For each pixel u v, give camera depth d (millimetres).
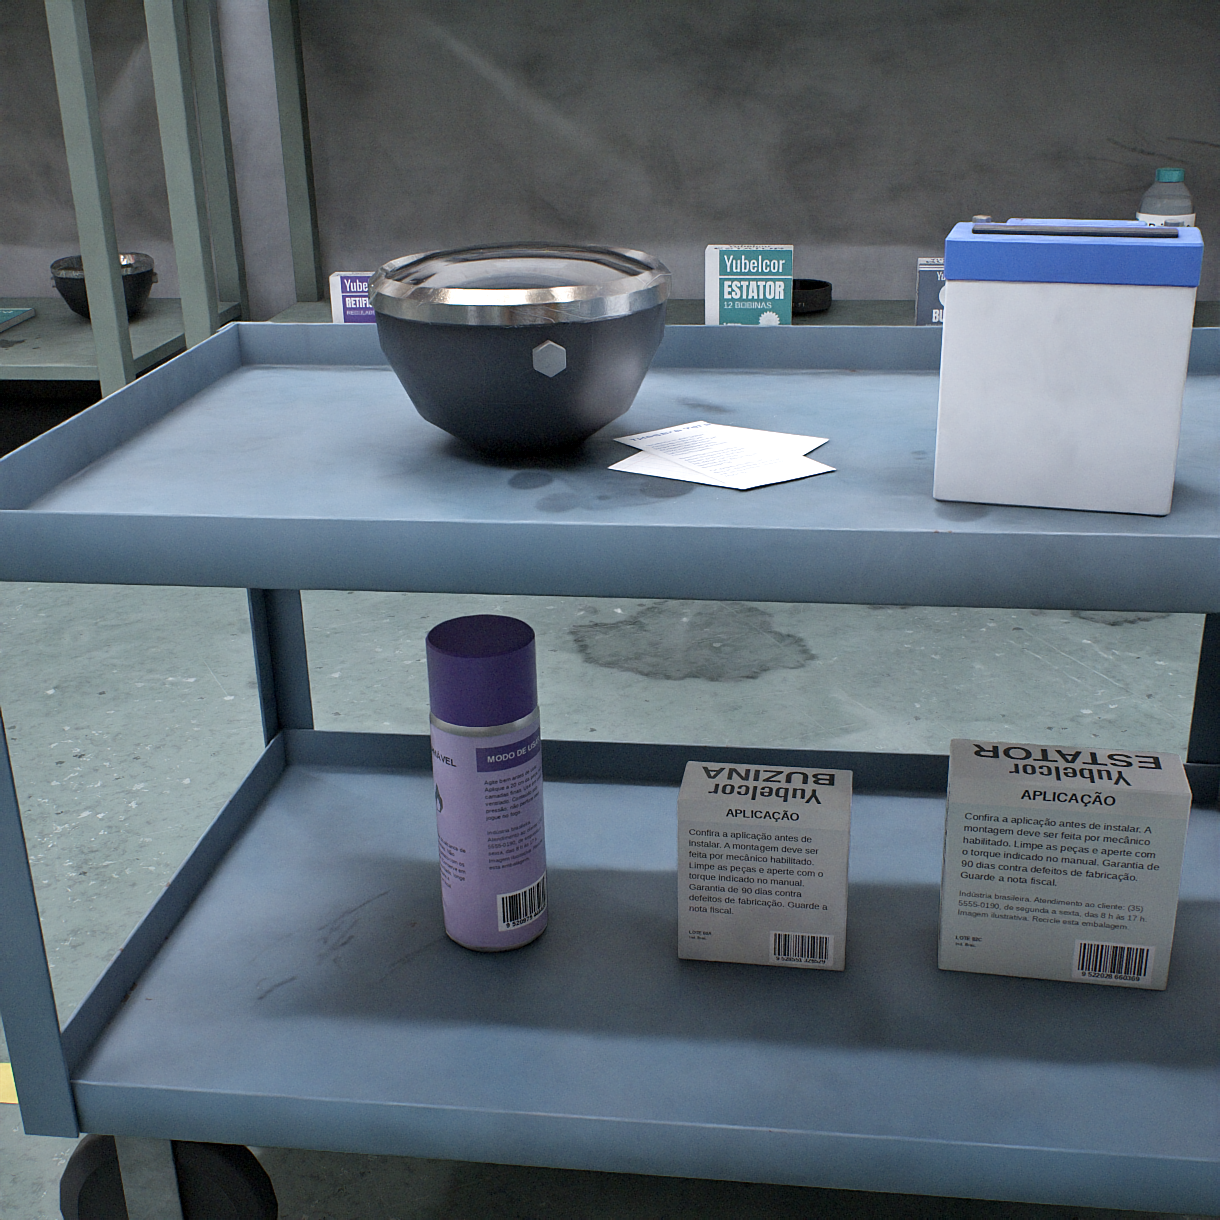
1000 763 893
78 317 2625
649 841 1074
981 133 2554
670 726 1580
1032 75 2511
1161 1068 840
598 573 659
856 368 1024
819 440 867
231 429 921
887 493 779
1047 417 734
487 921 942
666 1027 882
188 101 2129
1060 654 1727
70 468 832
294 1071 853
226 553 678
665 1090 832
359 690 1677
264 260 2786
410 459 854
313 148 2701
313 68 2650
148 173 2754
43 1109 807
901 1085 831
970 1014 887
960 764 893
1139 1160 736
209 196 2664
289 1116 792
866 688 1655
